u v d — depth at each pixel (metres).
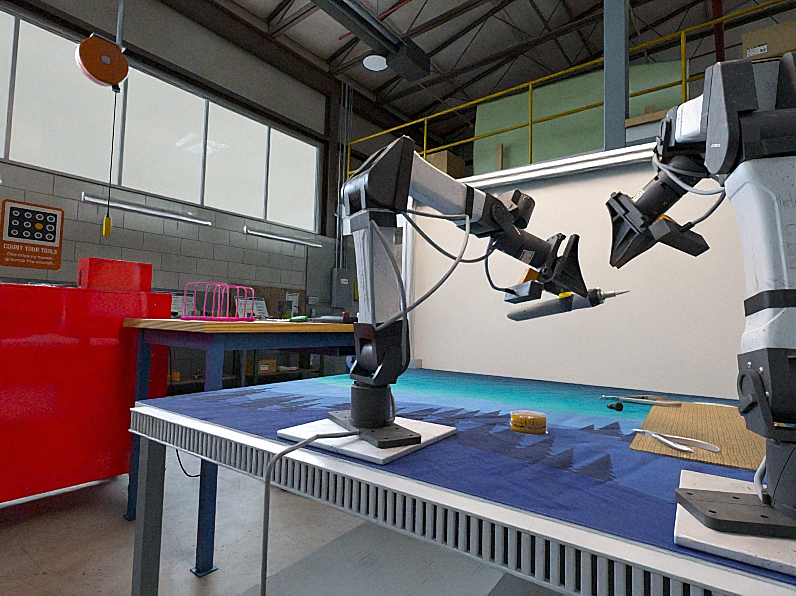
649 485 0.485
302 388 1.097
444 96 8.342
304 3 5.877
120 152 4.657
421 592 1.089
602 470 0.532
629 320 1.252
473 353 1.530
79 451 1.882
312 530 1.860
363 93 7.767
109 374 1.976
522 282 0.836
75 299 1.879
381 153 0.673
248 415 0.779
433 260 1.650
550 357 1.375
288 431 0.640
